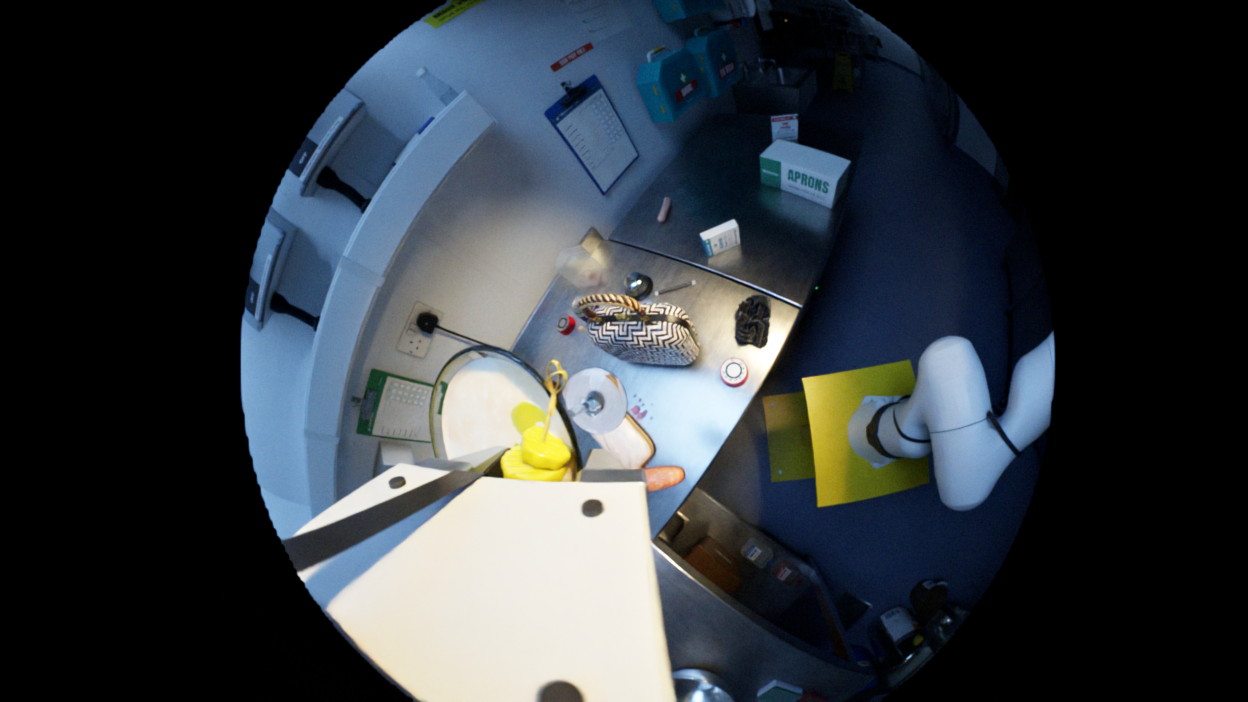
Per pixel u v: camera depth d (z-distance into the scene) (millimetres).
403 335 469
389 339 447
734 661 306
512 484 63
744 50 705
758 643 308
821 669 217
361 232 253
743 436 1257
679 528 1013
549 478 92
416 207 321
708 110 836
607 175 704
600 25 342
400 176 263
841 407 527
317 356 248
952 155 840
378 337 420
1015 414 80
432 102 252
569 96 454
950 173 882
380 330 419
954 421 173
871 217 1222
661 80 546
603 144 626
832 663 214
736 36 613
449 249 482
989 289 697
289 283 168
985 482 110
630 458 489
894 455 342
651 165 818
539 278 736
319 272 237
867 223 1228
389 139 233
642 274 622
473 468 83
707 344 537
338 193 201
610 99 548
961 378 170
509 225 576
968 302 800
